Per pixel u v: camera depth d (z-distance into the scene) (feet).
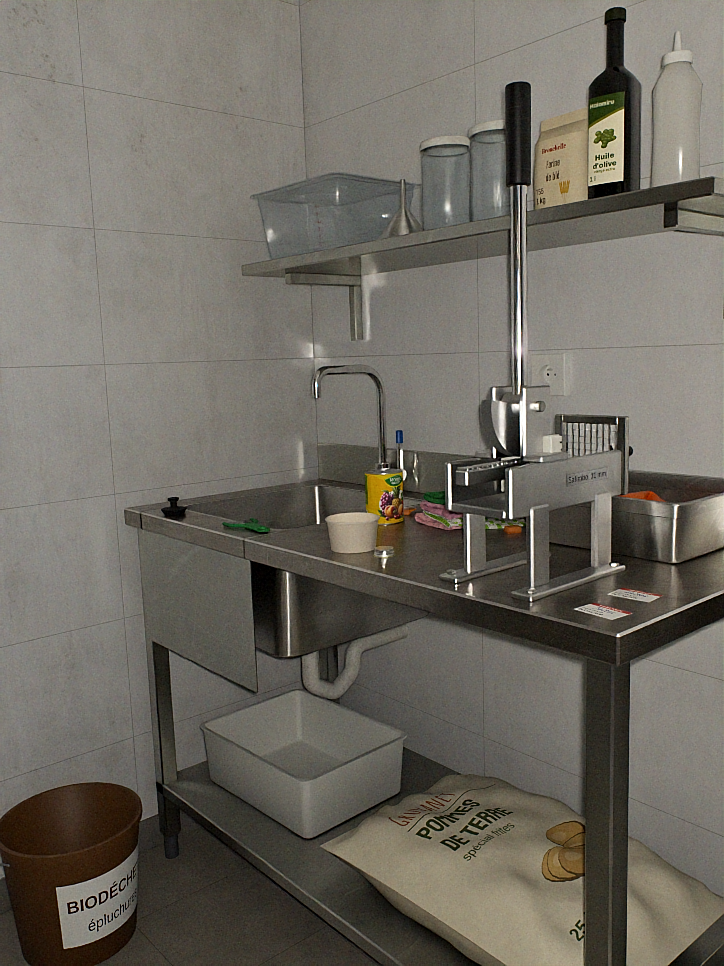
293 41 7.169
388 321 6.812
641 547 4.300
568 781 5.981
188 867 6.659
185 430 6.826
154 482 6.688
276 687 7.659
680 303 4.923
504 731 6.390
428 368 6.536
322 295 7.408
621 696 3.385
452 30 5.957
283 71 7.130
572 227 4.628
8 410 5.908
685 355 4.939
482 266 6.009
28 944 5.554
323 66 7.036
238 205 6.962
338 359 7.348
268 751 7.081
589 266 5.352
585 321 5.422
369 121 6.700
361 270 6.550
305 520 7.171
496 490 4.124
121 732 6.693
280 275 6.732
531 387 3.816
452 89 6.021
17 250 5.853
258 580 5.610
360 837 5.211
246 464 7.237
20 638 6.104
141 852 6.876
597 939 3.548
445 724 6.876
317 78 7.111
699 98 4.695
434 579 4.089
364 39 6.632
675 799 5.345
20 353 5.927
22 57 5.762
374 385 7.033
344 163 6.983
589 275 5.360
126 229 6.353
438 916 4.605
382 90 6.550
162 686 6.564
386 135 6.576
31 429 6.024
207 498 6.747
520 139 3.708
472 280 6.094
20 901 5.478
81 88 6.041
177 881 6.484
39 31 5.820
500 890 4.423
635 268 5.113
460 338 6.249
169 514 6.022
